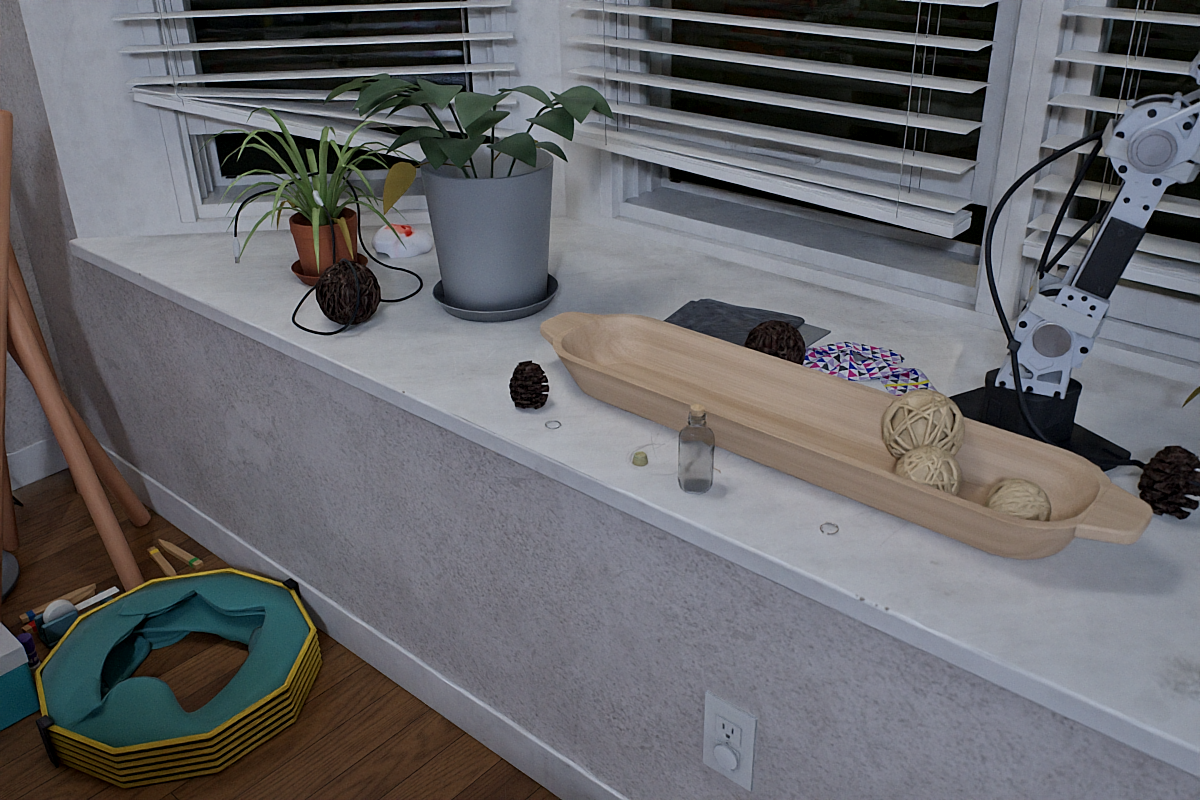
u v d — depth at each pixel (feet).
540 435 4.292
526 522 4.506
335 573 5.908
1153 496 3.635
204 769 5.284
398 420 4.887
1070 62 4.533
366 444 5.161
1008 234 4.892
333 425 5.310
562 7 6.162
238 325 5.458
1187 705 2.892
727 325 5.111
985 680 3.210
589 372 4.386
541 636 4.751
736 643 3.901
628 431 4.306
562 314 4.831
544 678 4.863
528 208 5.087
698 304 5.375
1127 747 2.965
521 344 5.068
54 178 6.529
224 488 6.508
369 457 5.188
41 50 6.095
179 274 6.002
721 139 5.882
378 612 5.732
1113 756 3.006
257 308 5.533
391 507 5.223
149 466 7.228
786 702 3.837
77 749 5.234
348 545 5.679
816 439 4.127
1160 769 2.921
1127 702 2.909
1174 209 4.194
